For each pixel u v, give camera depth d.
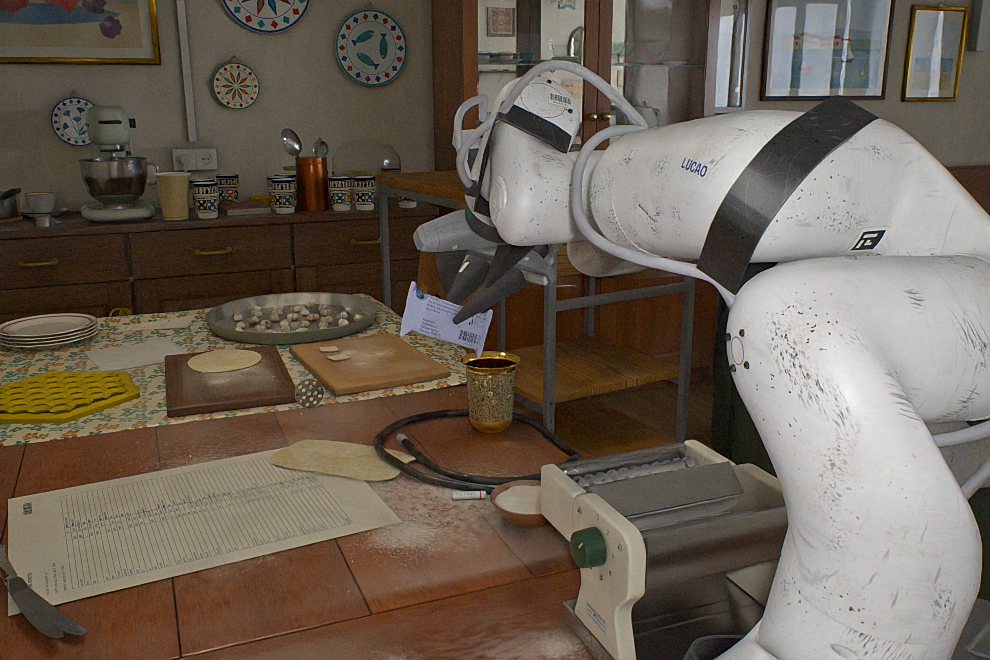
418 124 3.579
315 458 1.238
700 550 0.749
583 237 0.731
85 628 0.856
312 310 2.102
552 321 2.246
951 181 0.472
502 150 0.723
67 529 1.049
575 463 0.889
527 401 2.382
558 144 0.720
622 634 0.760
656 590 0.875
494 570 0.957
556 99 0.744
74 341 1.814
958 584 0.376
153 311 2.935
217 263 2.976
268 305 2.135
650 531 0.771
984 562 2.009
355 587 0.925
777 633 0.426
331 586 0.927
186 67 3.188
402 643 0.831
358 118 3.482
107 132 2.826
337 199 3.117
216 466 1.225
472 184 0.801
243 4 3.214
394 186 2.912
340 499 1.123
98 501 1.121
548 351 2.261
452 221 0.861
